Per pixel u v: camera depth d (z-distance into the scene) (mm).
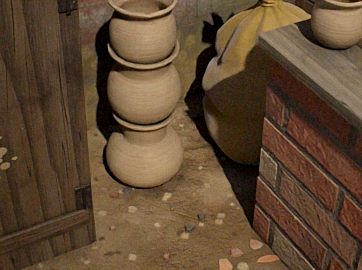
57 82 1334
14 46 1244
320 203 1421
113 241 1645
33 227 1469
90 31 1830
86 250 1615
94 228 1582
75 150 1440
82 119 1411
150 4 1664
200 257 1621
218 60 1879
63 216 1503
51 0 1242
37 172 1412
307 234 1490
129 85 1627
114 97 1652
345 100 1245
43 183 1435
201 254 1629
